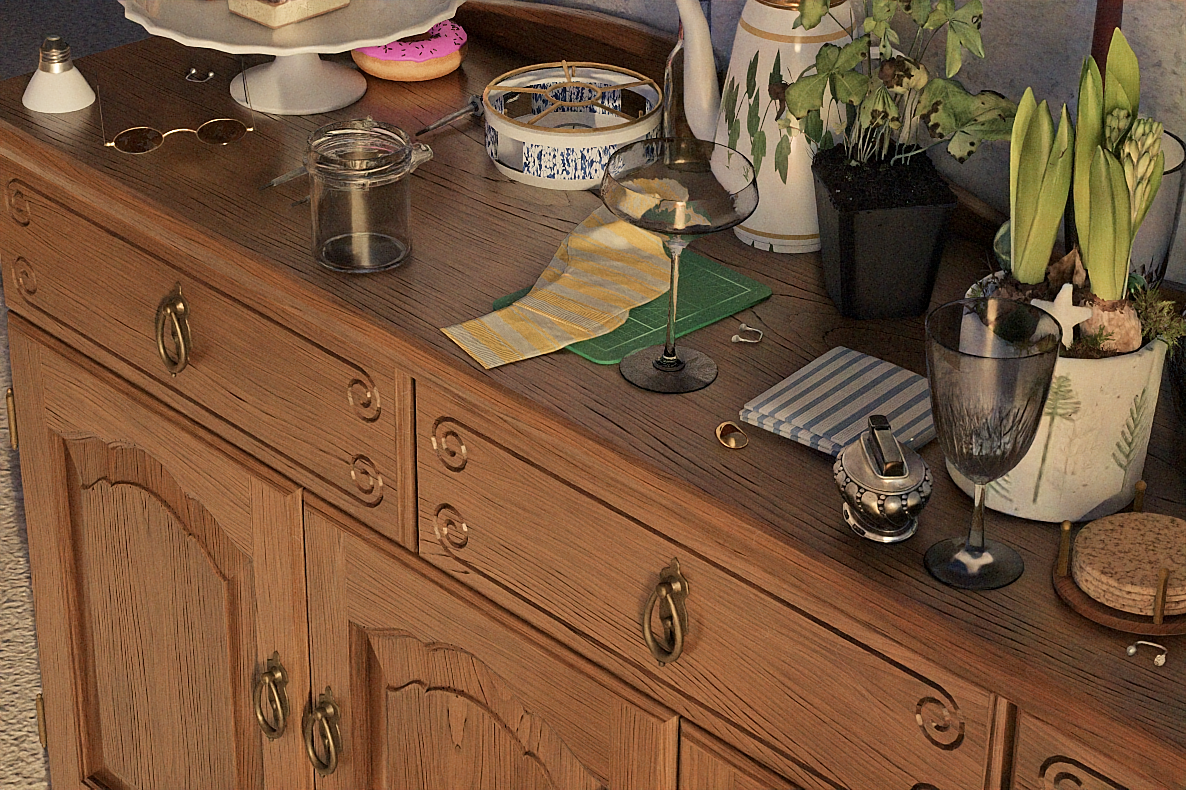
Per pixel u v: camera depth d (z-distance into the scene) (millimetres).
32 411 2611
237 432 2353
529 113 2475
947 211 2090
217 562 2458
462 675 2232
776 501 1893
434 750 2287
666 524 1968
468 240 2246
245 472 2365
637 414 1997
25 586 3401
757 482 1915
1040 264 1819
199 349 2356
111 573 2600
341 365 2206
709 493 1901
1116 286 1817
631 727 2075
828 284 2163
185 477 2441
